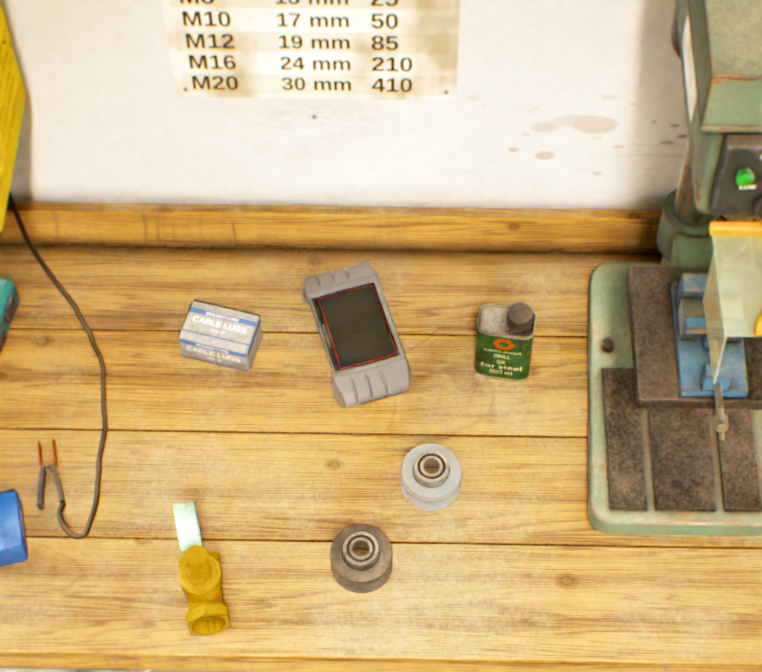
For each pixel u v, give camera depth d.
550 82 2.247
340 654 2.137
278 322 2.407
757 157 1.661
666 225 2.169
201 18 2.153
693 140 1.784
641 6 2.127
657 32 2.165
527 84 2.251
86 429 2.316
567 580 2.191
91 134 2.353
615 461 2.234
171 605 2.174
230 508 2.248
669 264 2.239
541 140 2.346
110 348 2.383
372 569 2.164
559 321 2.407
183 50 2.203
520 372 2.330
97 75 2.252
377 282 2.397
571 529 2.231
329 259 2.465
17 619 2.164
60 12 2.155
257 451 2.295
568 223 2.410
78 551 2.215
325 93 2.267
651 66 2.218
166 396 2.341
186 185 2.443
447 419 2.320
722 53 1.597
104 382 2.345
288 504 2.251
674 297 2.072
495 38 2.180
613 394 2.289
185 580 2.085
